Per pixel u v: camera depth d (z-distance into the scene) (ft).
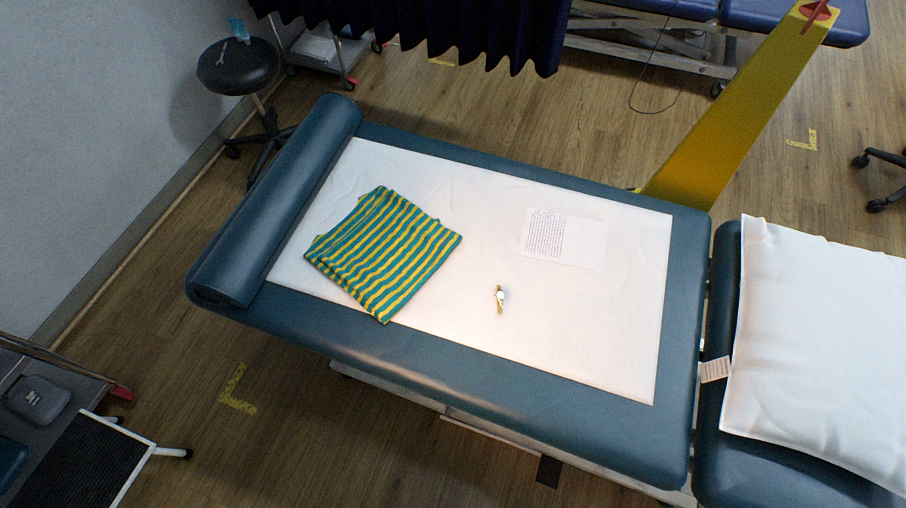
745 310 2.973
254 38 5.806
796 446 2.570
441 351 3.066
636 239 3.483
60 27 4.643
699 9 6.465
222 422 5.106
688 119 7.415
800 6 3.228
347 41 8.089
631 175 6.831
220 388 5.305
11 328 5.099
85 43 4.914
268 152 6.736
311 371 5.386
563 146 7.167
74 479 4.211
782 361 2.653
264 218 3.369
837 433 2.478
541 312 3.184
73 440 4.397
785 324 2.766
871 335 2.687
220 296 3.114
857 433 2.463
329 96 4.029
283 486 4.758
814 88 7.732
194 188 6.889
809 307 2.795
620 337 3.081
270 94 7.918
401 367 3.020
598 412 2.839
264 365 5.436
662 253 3.417
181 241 6.391
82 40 4.876
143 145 5.965
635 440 2.751
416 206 3.602
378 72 8.205
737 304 3.198
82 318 5.809
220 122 7.128
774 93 3.568
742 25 6.425
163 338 5.643
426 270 3.346
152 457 4.933
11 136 4.531
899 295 2.847
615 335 3.089
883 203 6.243
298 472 4.824
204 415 5.150
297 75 8.212
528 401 2.885
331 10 6.138
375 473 4.802
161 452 4.526
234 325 5.713
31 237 5.002
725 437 2.752
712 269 3.523
